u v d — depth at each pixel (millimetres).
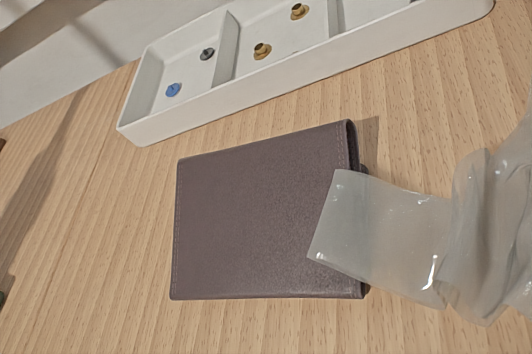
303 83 271
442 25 230
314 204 190
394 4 268
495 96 197
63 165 401
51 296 293
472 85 207
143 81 367
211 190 226
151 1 478
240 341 195
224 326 204
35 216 373
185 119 306
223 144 287
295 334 183
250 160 216
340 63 256
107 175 346
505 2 226
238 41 349
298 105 268
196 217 226
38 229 356
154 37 518
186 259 223
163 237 265
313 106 260
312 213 189
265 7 346
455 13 224
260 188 209
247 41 341
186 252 224
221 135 294
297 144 203
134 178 322
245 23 358
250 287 197
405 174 199
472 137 191
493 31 219
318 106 258
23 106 636
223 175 224
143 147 338
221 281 207
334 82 263
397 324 163
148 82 373
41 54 551
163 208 282
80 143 409
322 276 179
